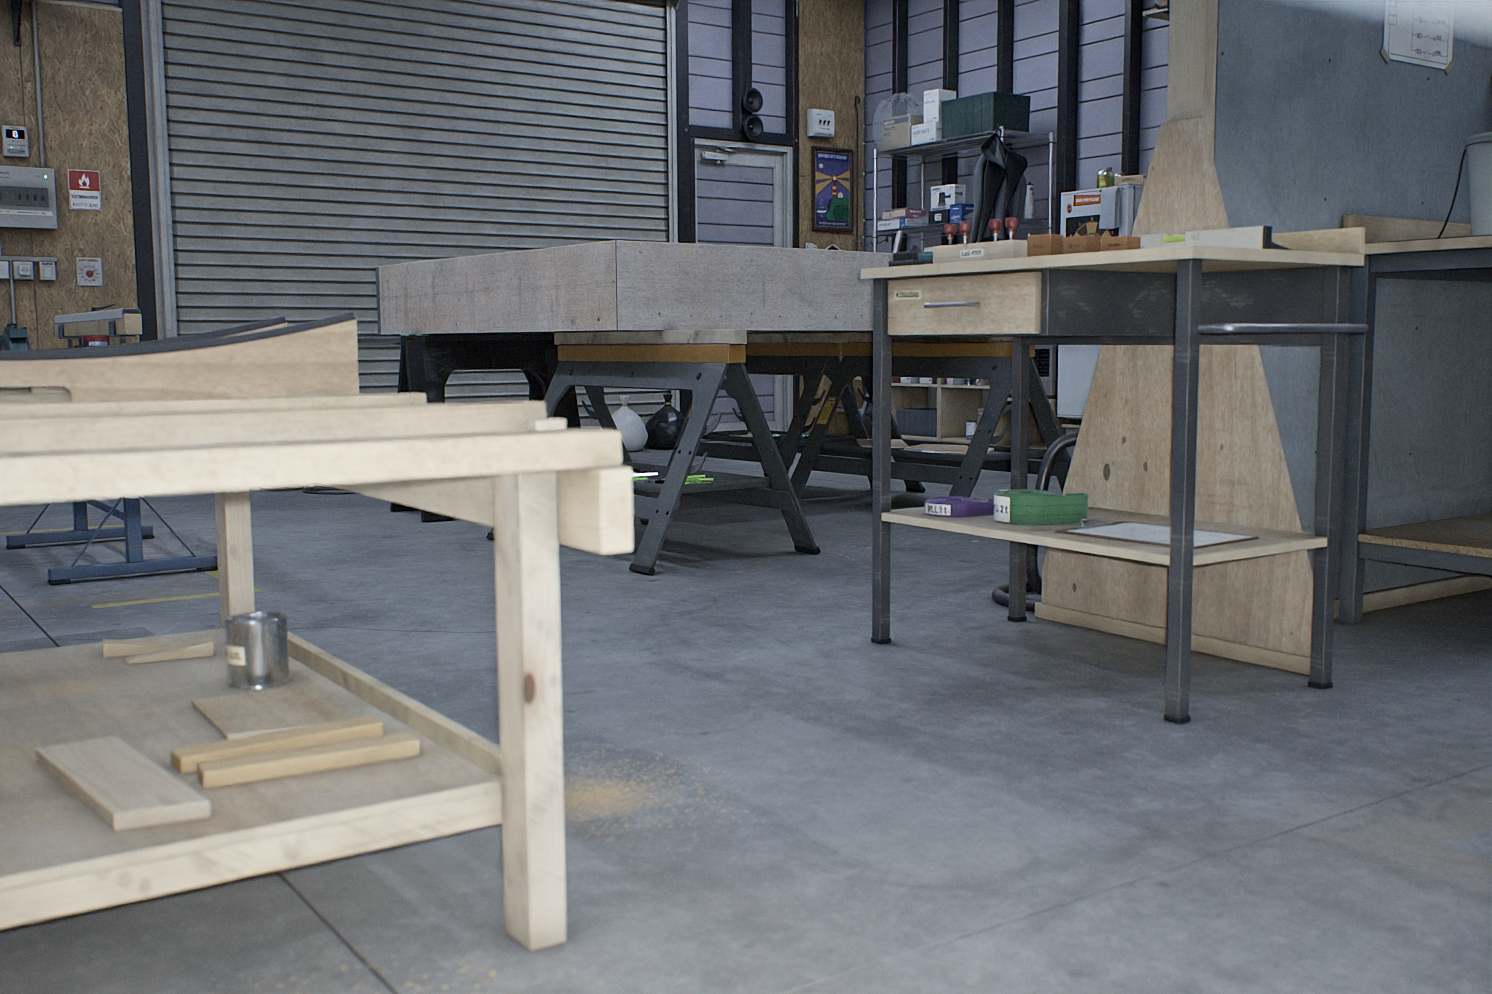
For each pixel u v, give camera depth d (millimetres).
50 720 1907
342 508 5920
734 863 1864
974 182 8371
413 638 3299
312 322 2227
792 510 4522
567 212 8867
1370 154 3384
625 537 1504
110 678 2146
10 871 1360
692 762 2314
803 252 4893
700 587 3966
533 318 4861
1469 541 3254
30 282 7237
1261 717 2572
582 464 1492
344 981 1525
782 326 4862
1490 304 3747
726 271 4695
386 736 1748
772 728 2515
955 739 2440
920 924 1666
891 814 2054
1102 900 1735
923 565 4336
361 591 3930
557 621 1579
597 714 2616
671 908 1717
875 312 3142
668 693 2770
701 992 1495
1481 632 3305
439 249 8424
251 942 1626
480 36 8453
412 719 1926
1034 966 1553
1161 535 2752
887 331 3139
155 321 7591
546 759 1586
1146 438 3190
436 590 3940
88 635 3352
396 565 4388
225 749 1695
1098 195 7696
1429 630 3331
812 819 2035
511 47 8579
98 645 2382
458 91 8397
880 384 3145
